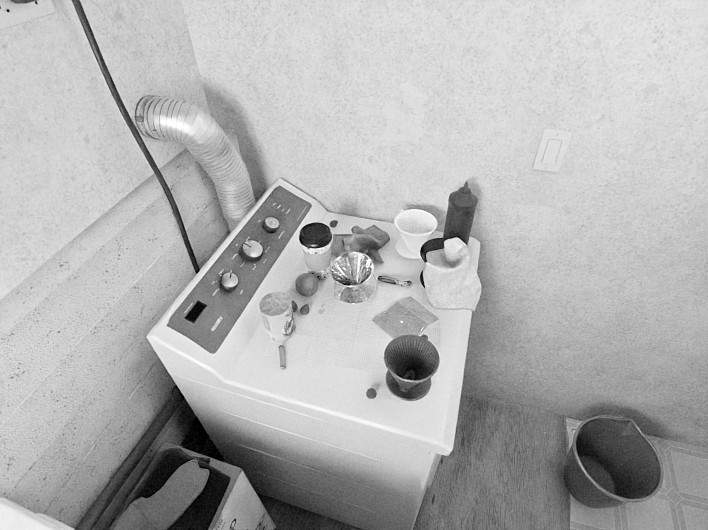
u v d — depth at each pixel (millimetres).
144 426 1140
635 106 916
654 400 1560
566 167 1062
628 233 1132
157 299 1095
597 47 864
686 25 788
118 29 900
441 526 1490
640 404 1600
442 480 1611
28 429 784
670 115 905
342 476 1127
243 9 1036
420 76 1021
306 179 1348
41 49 747
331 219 1363
